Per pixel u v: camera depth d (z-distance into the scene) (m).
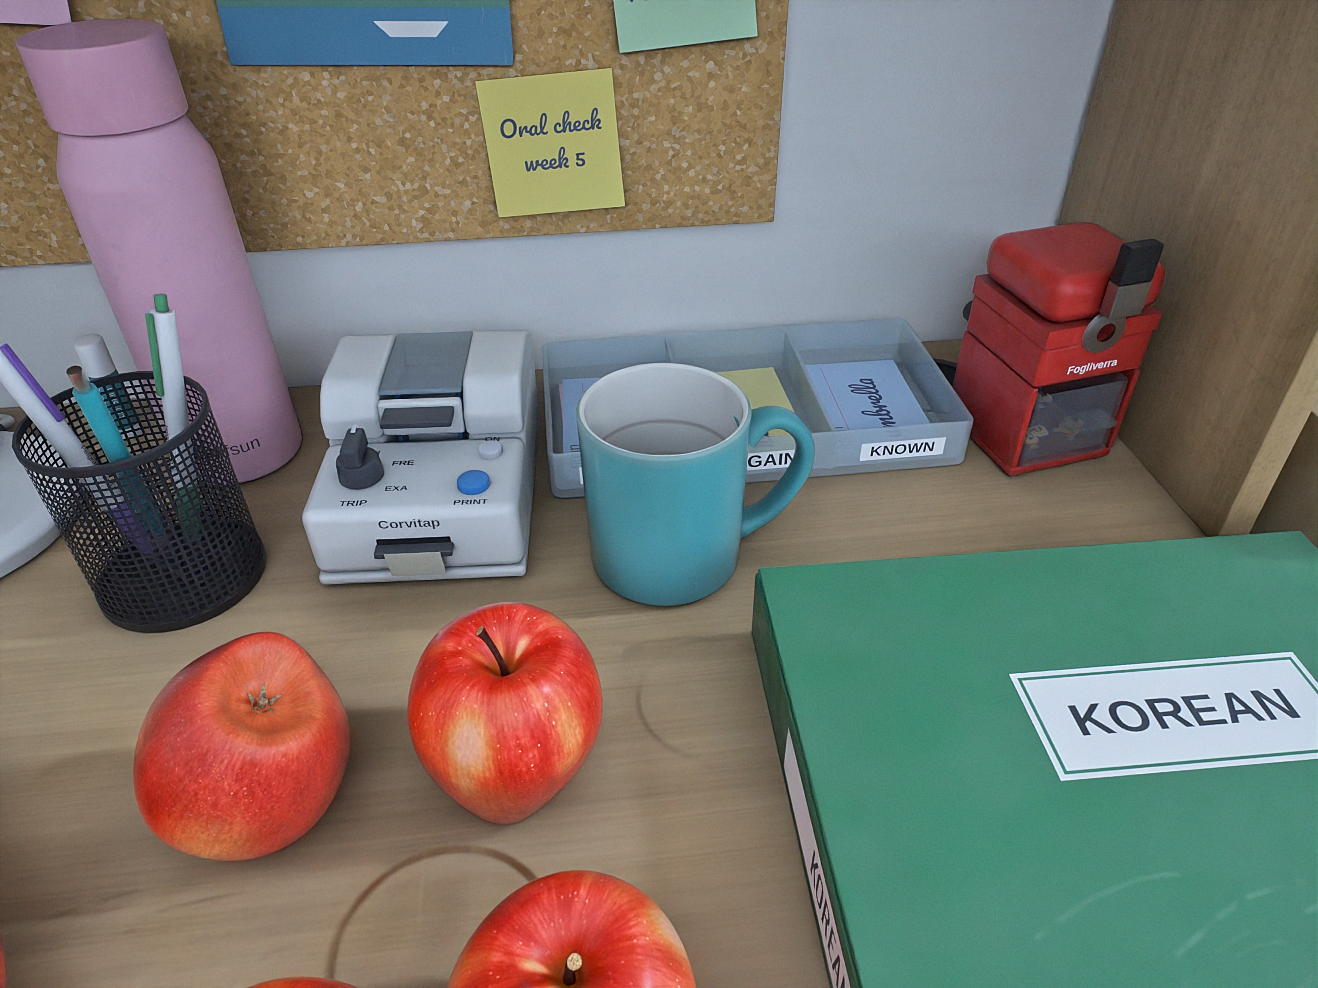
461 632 0.354
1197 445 0.504
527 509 0.496
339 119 0.520
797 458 0.469
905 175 0.602
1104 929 0.295
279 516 0.523
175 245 0.456
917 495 0.534
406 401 0.482
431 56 0.501
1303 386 0.437
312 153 0.529
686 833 0.369
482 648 0.352
